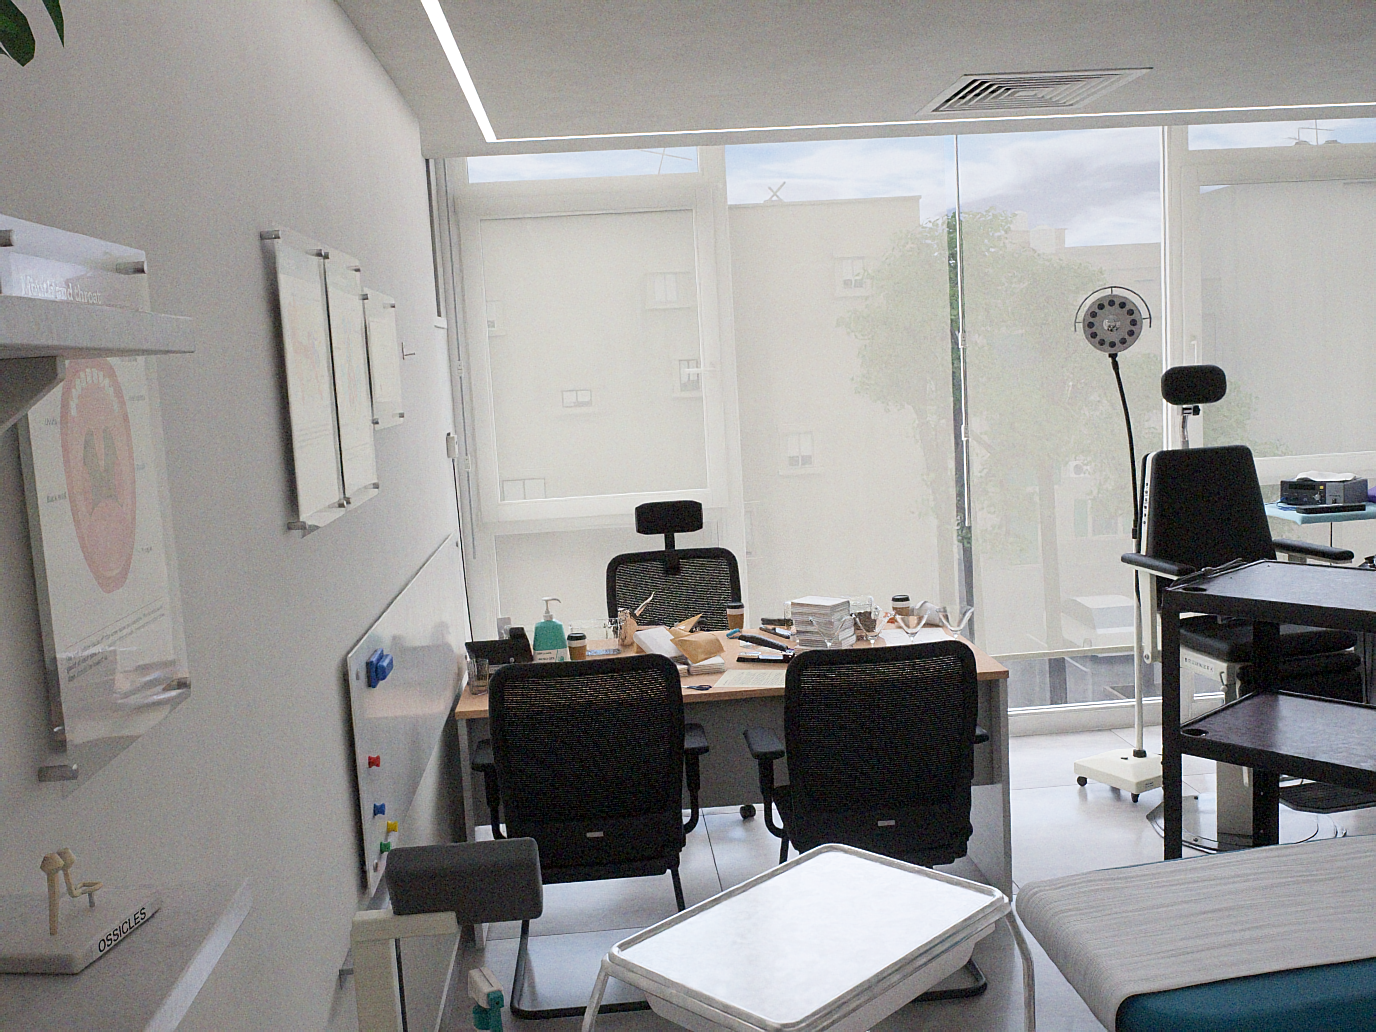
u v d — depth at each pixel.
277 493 1.995
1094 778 4.841
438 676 3.547
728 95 4.010
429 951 3.204
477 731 3.822
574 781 3.388
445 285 5.223
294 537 2.087
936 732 3.334
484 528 5.230
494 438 5.191
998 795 3.919
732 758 3.891
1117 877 2.629
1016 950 3.632
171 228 1.561
